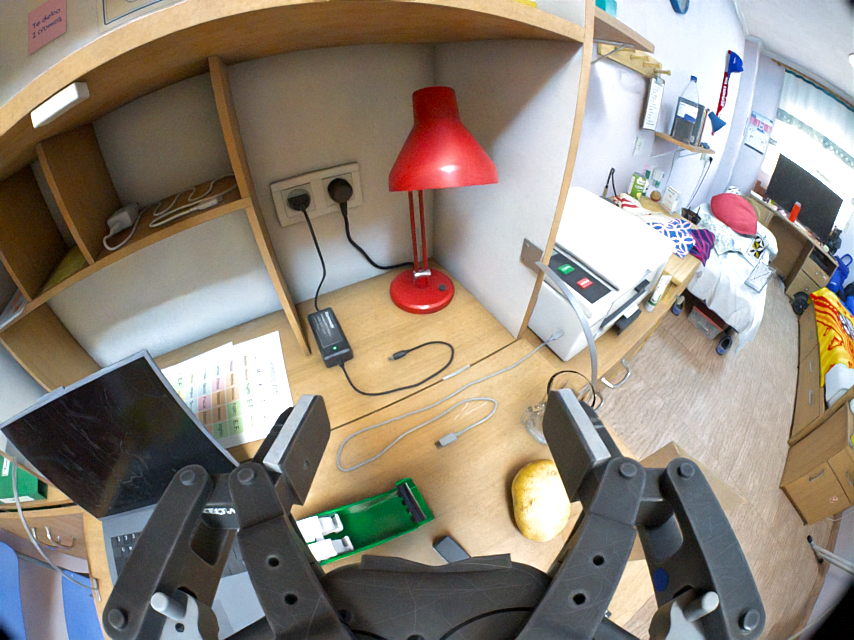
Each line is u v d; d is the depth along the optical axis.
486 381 0.447
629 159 0.938
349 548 0.236
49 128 0.101
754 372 1.036
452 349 0.492
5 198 0.119
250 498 0.056
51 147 0.132
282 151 0.403
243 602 0.184
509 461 0.348
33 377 0.204
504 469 0.340
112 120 0.228
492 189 0.429
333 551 0.212
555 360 0.524
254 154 0.383
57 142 0.141
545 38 0.220
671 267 0.641
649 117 0.775
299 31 0.184
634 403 1.095
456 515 0.299
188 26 0.086
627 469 0.054
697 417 0.958
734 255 1.235
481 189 0.452
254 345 0.508
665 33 0.580
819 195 0.882
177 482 0.056
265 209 0.446
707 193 2.216
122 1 0.126
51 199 0.216
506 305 0.502
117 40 0.065
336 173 0.460
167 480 0.251
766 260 1.240
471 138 0.303
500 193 0.416
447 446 0.372
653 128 0.829
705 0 0.493
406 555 0.262
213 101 0.303
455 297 0.593
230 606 0.175
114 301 0.370
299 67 0.332
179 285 0.434
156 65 0.130
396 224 0.596
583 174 0.846
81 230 0.198
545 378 0.443
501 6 0.151
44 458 0.140
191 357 0.483
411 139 0.308
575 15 0.183
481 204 0.467
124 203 0.306
